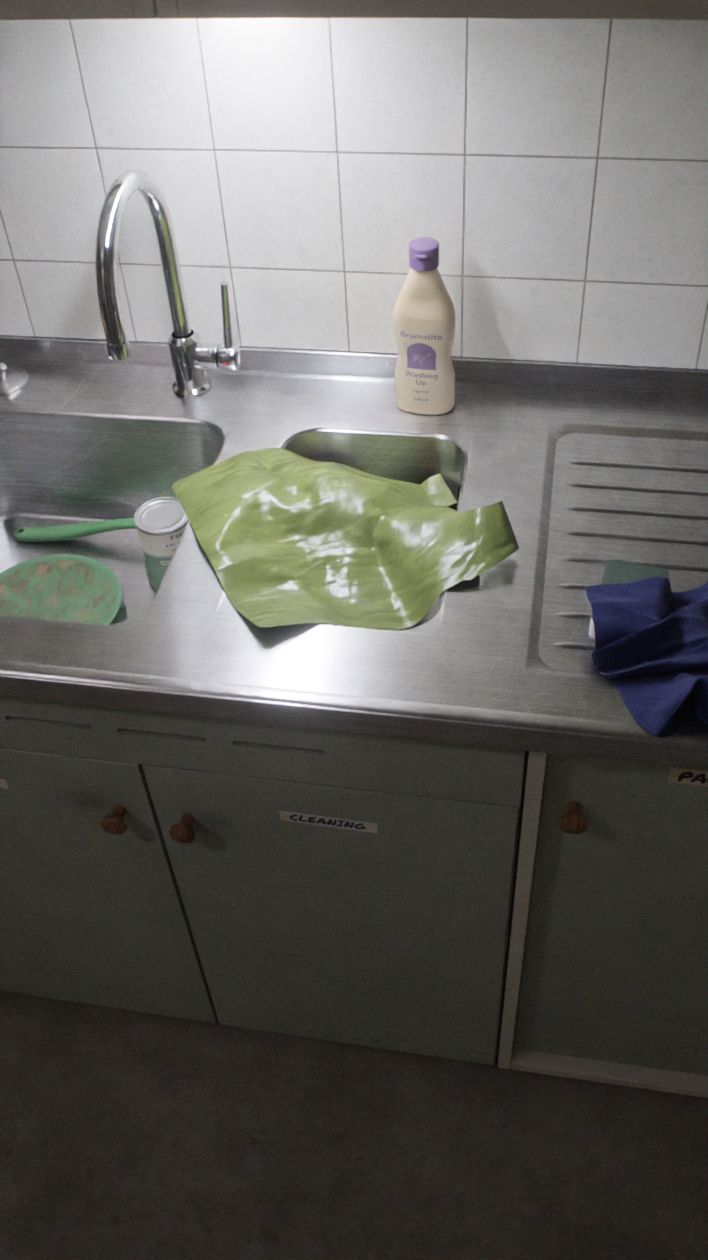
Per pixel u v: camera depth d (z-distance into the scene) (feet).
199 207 4.467
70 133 4.341
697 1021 4.788
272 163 4.285
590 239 4.274
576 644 3.664
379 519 4.125
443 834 4.008
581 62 3.833
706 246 4.212
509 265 4.409
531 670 3.574
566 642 3.675
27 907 4.985
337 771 3.854
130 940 5.032
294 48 3.969
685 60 3.769
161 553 4.589
